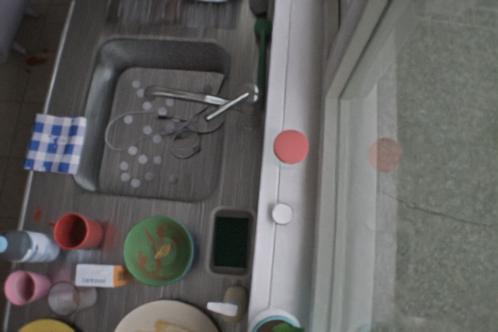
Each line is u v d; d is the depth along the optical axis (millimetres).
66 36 1024
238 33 1018
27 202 917
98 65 1029
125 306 860
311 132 742
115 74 1148
